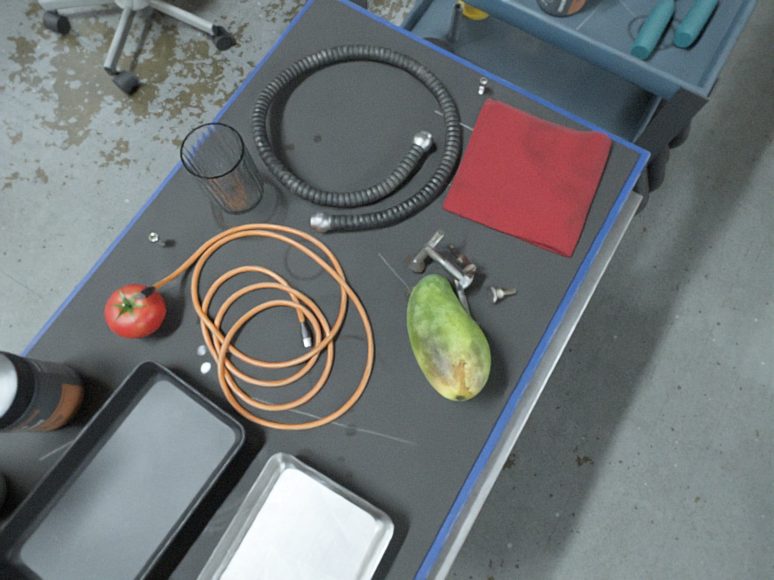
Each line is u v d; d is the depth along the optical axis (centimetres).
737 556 130.8
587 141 61.5
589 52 68.1
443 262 55.3
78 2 166.4
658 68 65.5
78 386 53.9
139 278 58.7
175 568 50.5
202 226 60.5
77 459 52.0
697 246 153.7
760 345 145.5
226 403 54.9
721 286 150.3
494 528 132.2
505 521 132.7
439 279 55.0
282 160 62.9
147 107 166.4
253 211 61.0
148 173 159.9
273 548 50.7
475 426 54.3
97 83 168.7
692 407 140.8
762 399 141.4
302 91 65.6
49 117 165.2
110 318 52.8
